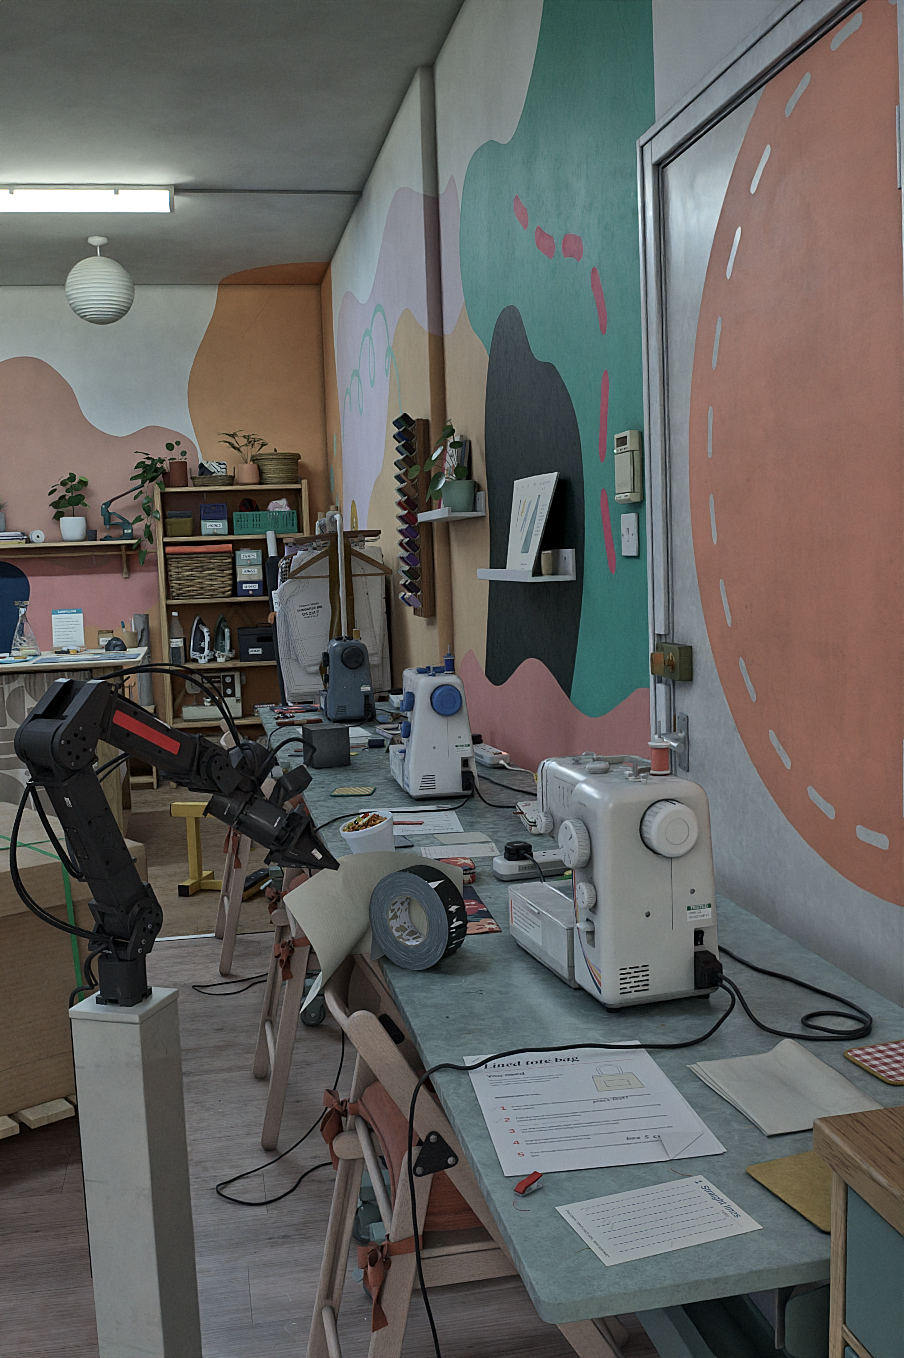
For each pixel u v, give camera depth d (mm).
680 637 2391
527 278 3298
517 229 3369
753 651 2076
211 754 1743
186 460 7773
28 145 4989
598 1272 1023
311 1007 3620
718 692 2227
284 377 7846
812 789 1895
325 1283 1981
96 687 1561
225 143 5085
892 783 1669
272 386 7836
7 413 7542
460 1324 2181
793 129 1831
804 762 1917
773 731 2017
